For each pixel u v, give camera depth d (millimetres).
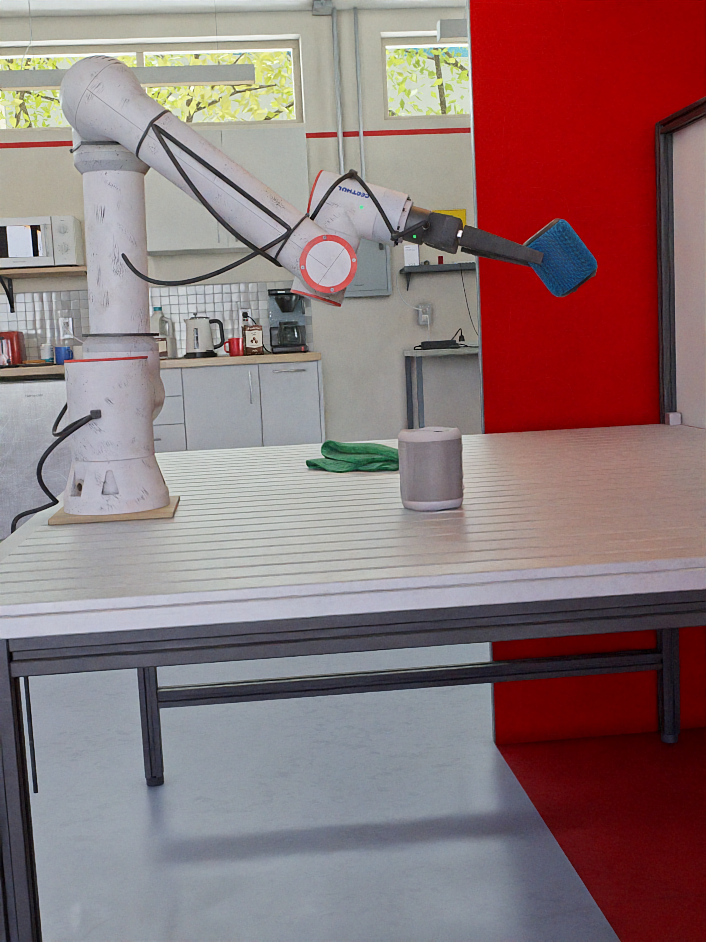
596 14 2525
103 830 2327
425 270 6306
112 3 5999
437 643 1105
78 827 2347
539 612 1112
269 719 2961
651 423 2646
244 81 5485
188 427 5891
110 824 2354
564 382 2614
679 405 2564
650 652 2634
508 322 2585
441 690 3131
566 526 1325
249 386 5859
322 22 6278
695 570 1112
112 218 1656
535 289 2583
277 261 1565
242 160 6009
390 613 1097
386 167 6403
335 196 1644
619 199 2578
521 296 2581
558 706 2704
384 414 6564
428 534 1312
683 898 1935
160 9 6120
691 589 1114
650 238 2595
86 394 1538
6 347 5904
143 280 1694
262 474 1996
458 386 6588
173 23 6201
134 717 3032
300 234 1547
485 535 1288
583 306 2598
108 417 1539
